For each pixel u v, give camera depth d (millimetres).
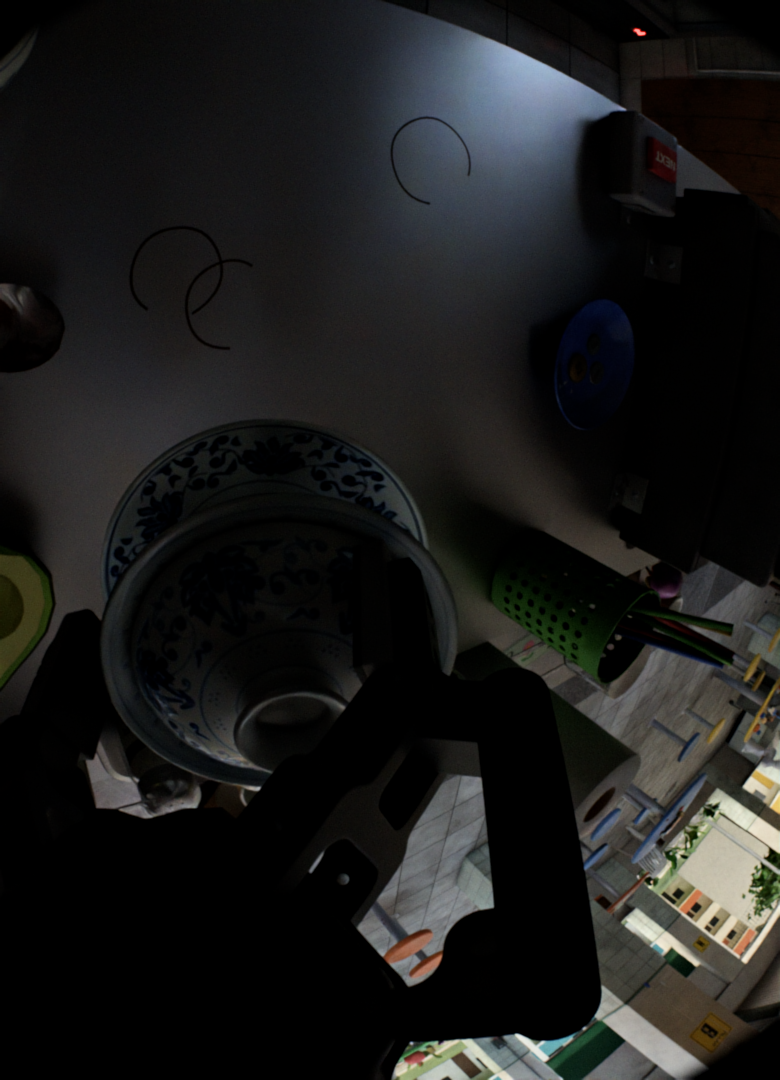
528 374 422
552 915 55
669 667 3860
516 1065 3890
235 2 183
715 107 1143
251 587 124
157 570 128
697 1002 1922
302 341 308
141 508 167
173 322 261
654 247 450
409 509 189
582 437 495
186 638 123
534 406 441
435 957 2644
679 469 512
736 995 4139
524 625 481
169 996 53
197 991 51
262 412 313
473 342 379
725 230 390
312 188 268
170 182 225
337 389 335
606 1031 4231
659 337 492
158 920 57
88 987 54
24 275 204
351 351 329
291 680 126
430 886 3082
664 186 382
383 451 374
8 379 221
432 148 294
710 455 477
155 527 175
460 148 303
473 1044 4276
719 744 8296
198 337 273
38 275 209
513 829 66
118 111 189
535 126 324
